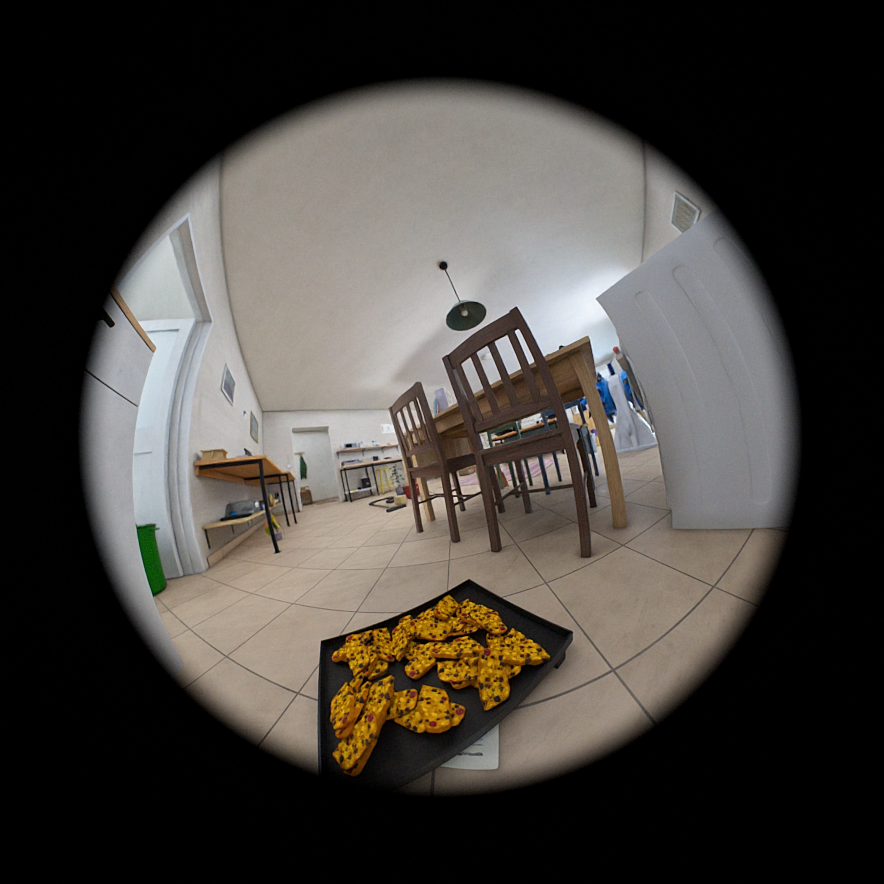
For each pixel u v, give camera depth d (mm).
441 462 979
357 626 361
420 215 981
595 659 140
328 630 332
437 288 1888
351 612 424
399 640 265
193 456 702
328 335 2136
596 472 1220
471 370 4413
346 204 731
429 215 993
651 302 297
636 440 1414
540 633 229
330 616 396
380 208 846
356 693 132
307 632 310
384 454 5268
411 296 1931
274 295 1233
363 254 1230
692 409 269
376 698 123
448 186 749
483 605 365
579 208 822
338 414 4645
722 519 176
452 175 660
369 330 2322
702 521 232
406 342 2829
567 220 984
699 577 137
